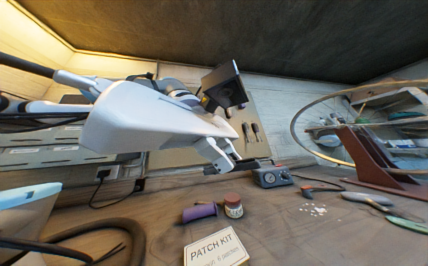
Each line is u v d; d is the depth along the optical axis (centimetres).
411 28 69.0
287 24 61.1
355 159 37.6
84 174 41.8
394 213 22.0
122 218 24.7
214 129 10.7
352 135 38.0
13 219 12.2
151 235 21.0
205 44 69.5
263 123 74.9
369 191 31.2
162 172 48.1
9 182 36.6
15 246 10.2
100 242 20.2
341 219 21.5
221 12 53.4
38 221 14.4
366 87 36.8
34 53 48.9
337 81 128.6
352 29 66.8
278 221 22.2
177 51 73.1
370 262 13.9
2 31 40.9
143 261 16.2
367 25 65.0
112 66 67.4
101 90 5.5
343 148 82.2
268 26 61.4
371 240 16.8
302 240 17.7
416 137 104.0
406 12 59.5
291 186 38.4
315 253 15.5
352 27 65.5
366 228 19.0
